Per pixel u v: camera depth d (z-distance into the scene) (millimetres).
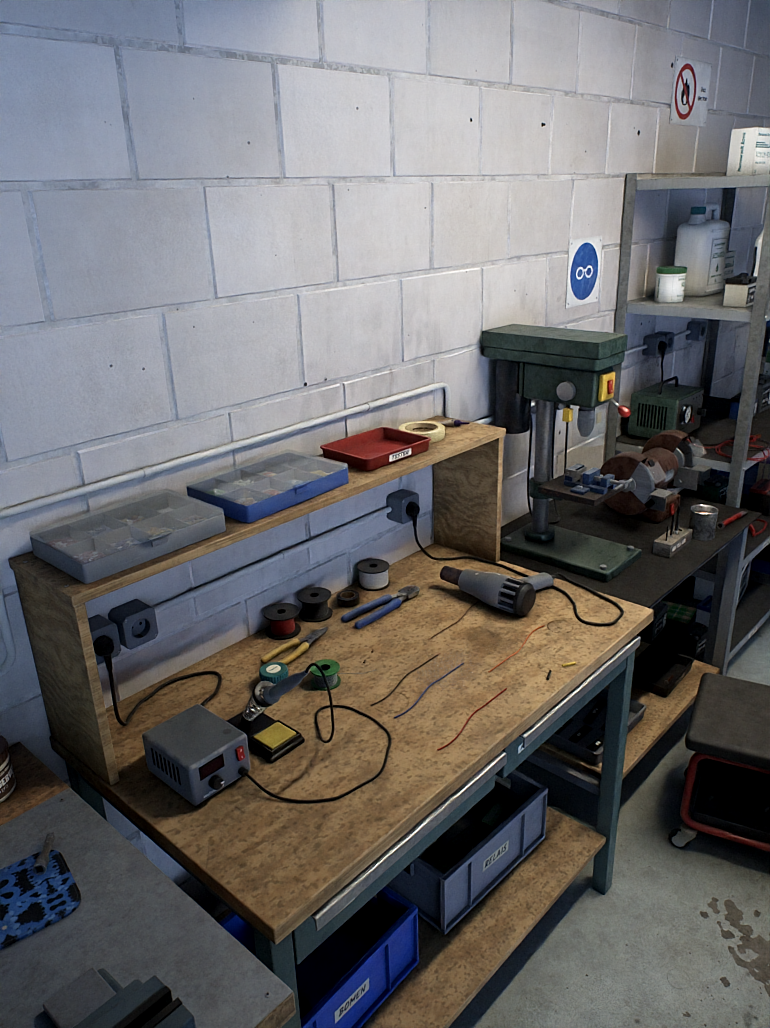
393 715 1494
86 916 1068
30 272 1255
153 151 1358
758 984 1894
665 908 2101
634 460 2321
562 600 1889
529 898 1901
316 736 1443
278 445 1722
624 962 1959
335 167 1659
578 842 2059
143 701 1550
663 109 2619
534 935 2037
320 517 1871
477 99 1935
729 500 2625
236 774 1323
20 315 1260
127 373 1419
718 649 2689
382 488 2013
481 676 1604
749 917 2067
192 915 1064
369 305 1826
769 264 2333
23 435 1307
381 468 1708
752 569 3638
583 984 1908
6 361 1260
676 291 2629
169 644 1630
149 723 1494
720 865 2227
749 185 2310
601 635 1736
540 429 2180
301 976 1724
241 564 1723
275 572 1804
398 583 1998
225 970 987
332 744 1420
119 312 1387
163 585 1584
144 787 1331
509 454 2416
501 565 2063
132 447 1461
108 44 1267
